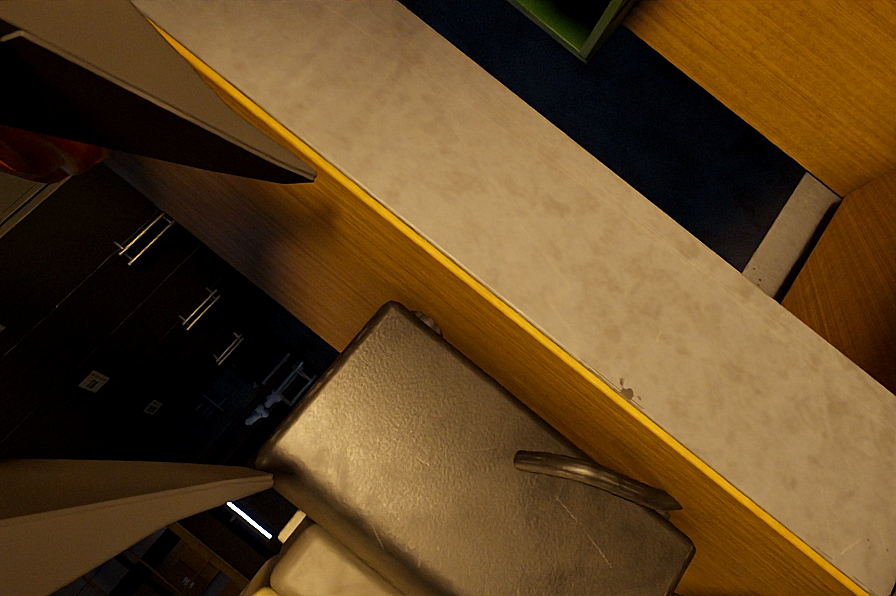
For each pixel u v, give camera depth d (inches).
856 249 15.54
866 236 15.55
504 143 7.56
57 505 4.70
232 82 7.13
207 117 5.46
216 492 5.70
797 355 7.56
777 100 18.47
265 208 9.86
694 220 82.74
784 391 7.42
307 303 13.52
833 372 7.60
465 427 8.31
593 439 8.57
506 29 77.34
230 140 5.69
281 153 6.16
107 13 4.73
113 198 71.43
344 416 8.04
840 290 14.81
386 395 8.21
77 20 4.55
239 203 10.62
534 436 8.47
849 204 17.76
